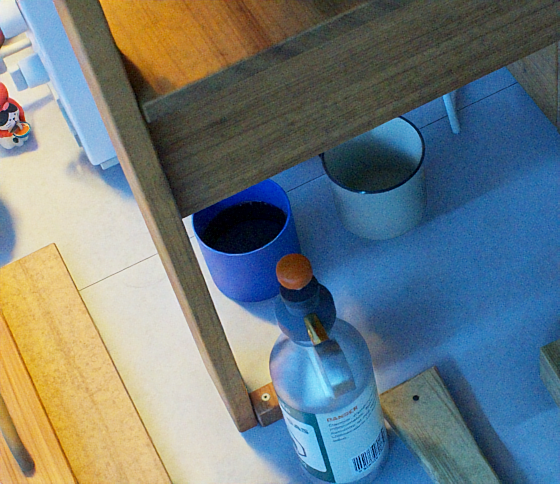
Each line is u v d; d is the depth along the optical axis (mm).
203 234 1214
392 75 929
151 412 1168
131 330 1220
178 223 900
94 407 1166
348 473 1065
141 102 807
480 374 1139
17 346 1209
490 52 957
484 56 957
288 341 966
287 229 1165
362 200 1182
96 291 1251
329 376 879
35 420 1147
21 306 1240
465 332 1164
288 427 1041
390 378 1150
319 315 920
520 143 1271
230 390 1082
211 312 991
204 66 814
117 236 1284
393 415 1107
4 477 1121
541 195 1233
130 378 1191
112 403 1166
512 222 1221
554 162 1252
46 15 1140
